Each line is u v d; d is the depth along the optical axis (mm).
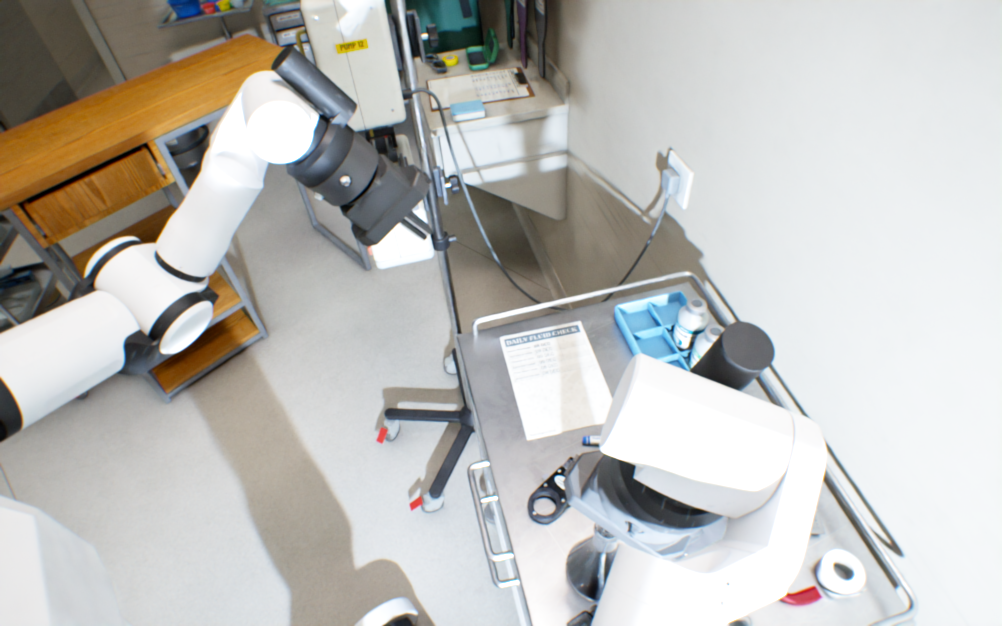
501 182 1758
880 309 627
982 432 523
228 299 2096
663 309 994
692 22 878
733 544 315
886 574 699
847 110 609
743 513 320
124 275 580
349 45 833
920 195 540
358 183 629
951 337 538
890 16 524
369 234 696
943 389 560
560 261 2148
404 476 1809
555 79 1634
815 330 754
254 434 1964
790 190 742
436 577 1576
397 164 1145
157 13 2937
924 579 634
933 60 491
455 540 1648
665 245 1187
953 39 467
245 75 1773
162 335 582
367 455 1873
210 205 583
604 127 1378
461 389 1883
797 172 719
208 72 1831
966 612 579
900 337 605
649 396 307
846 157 628
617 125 1293
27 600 317
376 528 1692
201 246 600
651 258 1278
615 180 1389
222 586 1594
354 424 1964
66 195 1493
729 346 328
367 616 1332
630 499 367
